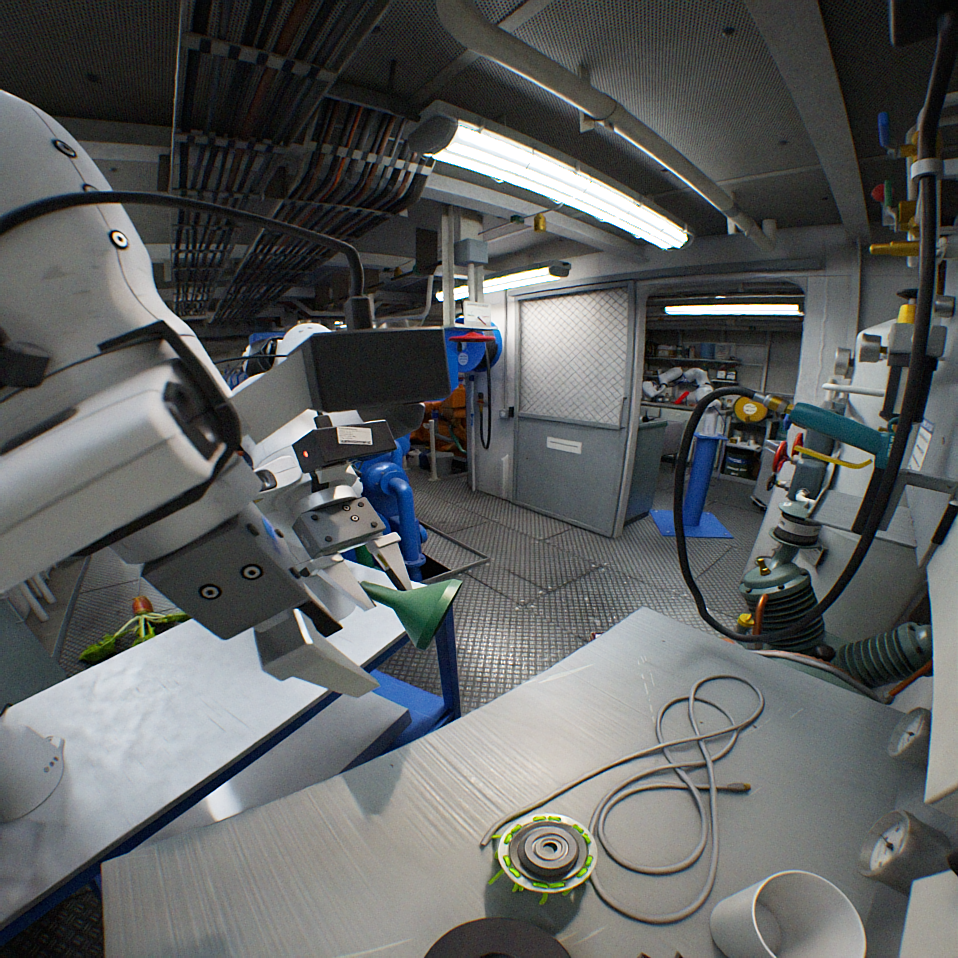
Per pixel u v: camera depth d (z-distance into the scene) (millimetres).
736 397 4249
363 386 124
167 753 383
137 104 467
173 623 1610
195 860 193
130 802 293
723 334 4054
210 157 587
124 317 82
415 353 129
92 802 278
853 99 426
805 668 525
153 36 309
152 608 1651
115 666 537
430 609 309
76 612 1567
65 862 198
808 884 130
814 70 336
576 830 217
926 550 301
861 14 238
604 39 406
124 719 425
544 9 343
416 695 1092
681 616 1725
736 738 334
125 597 1774
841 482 862
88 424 55
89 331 74
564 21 369
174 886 165
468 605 1907
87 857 211
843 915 104
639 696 428
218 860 198
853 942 87
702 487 2630
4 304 58
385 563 363
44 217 57
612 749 349
